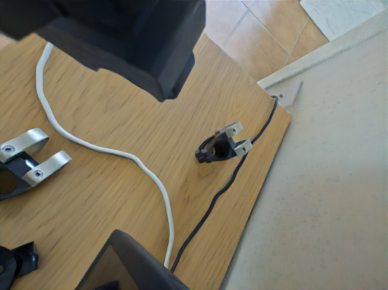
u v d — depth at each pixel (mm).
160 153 369
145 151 359
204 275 374
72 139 312
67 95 323
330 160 380
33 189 292
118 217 329
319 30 1478
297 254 327
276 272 336
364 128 368
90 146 320
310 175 393
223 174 416
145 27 53
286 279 319
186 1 54
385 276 252
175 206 368
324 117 453
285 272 326
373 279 256
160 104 380
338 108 438
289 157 460
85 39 52
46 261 289
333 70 524
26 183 246
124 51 51
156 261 168
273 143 479
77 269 301
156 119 374
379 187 300
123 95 356
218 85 437
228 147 371
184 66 70
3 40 753
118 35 53
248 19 1227
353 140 370
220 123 428
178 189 374
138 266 157
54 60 322
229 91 447
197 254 374
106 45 52
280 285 321
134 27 50
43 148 302
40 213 292
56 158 260
